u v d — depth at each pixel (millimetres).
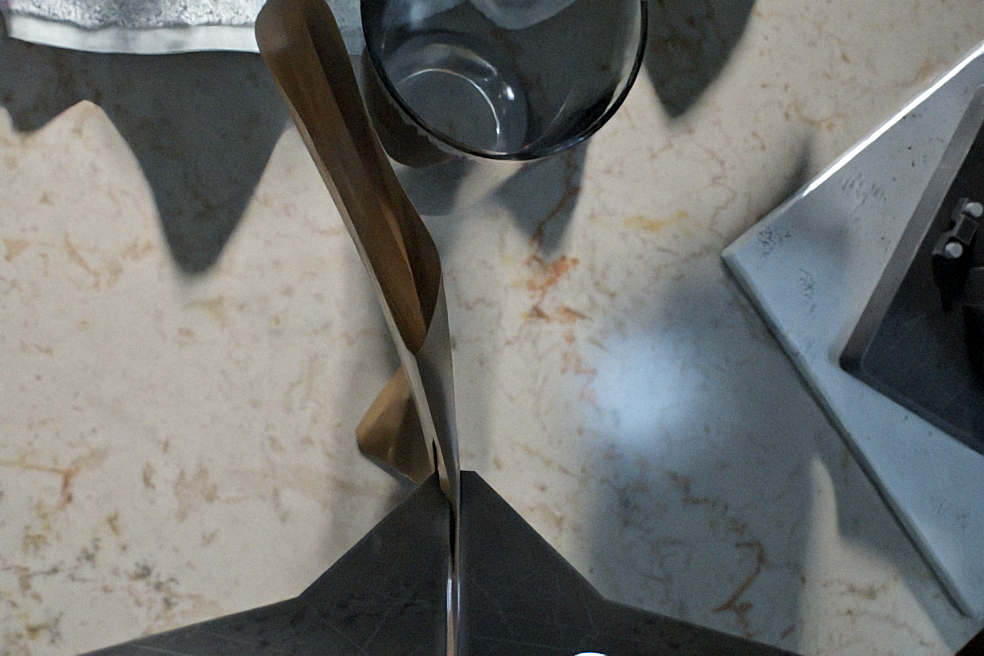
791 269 340
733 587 352
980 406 343
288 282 311
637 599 344
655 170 337
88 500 302
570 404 335
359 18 301
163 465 306
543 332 331
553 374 333
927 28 358
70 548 301
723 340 346
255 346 310
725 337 346
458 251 323
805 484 357
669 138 338
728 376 347
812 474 357
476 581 95
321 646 81
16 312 294
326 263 314
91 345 299
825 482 358
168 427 306
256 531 313
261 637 82
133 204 300
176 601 309
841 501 360
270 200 309
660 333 341
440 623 86
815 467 357
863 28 352
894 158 346
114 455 302
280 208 310
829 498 359
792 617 358
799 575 358
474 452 328
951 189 335
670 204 339
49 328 296
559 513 336
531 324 330
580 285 333
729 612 353
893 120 346
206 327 307
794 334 341
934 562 363
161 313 303
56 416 298
